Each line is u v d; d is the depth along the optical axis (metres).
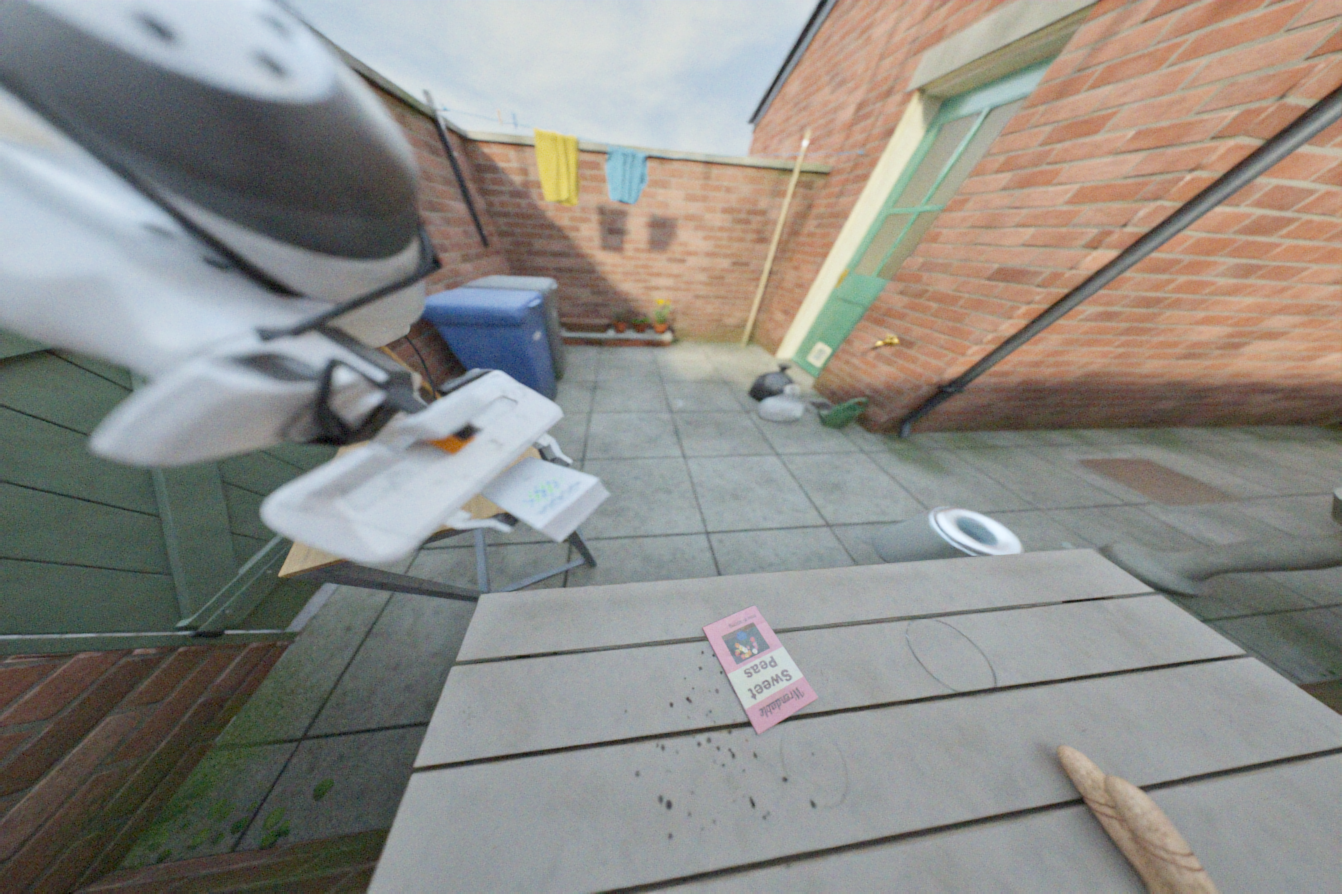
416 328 1.361
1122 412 1.929
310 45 0.092
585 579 1.008
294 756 0.646
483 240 2.038
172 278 0.117
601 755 0.256
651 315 3.056
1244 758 0.276
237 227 0.109
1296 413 2.146
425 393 1.401
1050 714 0.295
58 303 0.103
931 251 1.476
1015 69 1.245
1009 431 2.016
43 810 0.466
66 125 0.082
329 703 0.719
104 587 0.529
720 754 0.260
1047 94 1.061
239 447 0.125
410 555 1.046
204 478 0.648
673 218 2.331
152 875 0.509
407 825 0.221
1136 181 0.888
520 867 0.209
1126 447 1.921
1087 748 0.276
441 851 0.213
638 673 0.305
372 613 0.887
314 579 0.394
